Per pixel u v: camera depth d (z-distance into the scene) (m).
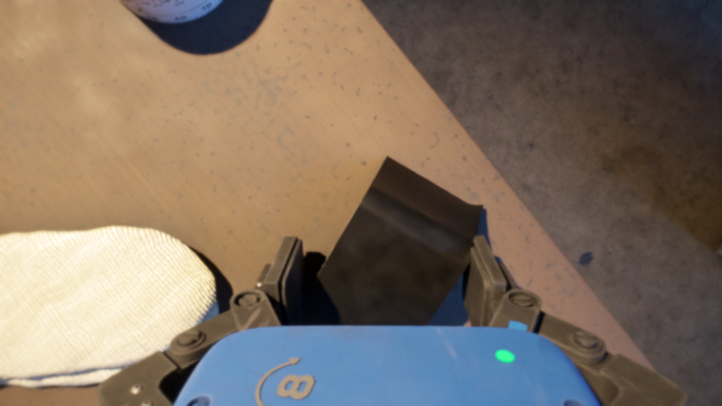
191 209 0.199
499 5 1.158
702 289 1.167
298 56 0.201
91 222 0.198
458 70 1.154
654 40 1.168
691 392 1.165
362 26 0.201
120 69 0.199
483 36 1.156
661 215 1.166
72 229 0.198
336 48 0.201
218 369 0.104
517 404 0.091
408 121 0.202
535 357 0.106
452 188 0.202
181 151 0.199
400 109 0.202
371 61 0.201
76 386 0.197
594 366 0.125
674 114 1.168
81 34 0.198
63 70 0.198
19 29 0.198
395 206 0.173
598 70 1.163
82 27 0.198
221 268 0.199
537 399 0.092
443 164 0.202
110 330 0.182
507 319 0.132
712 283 1.168
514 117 1.157
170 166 0.199
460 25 1.155
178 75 0.199
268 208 0.200
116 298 0.182
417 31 1.152
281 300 0.154
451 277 0.174
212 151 0.199
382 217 0.171
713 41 1.172
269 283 0.150
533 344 0.111
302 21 0.201
